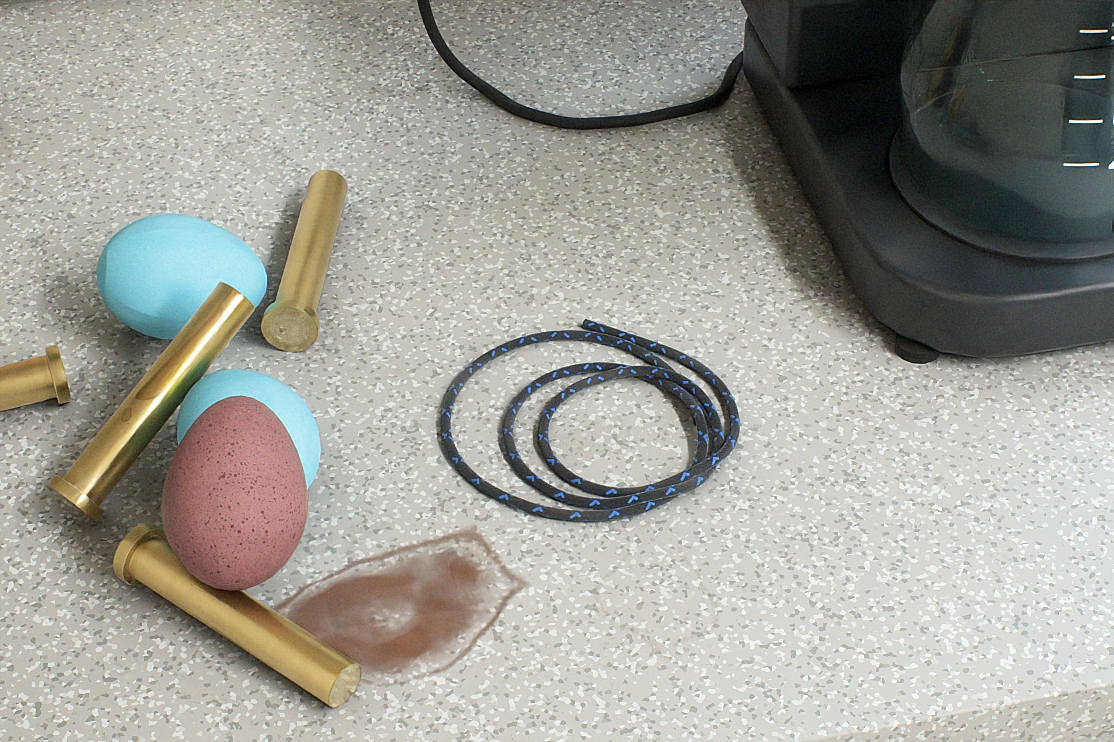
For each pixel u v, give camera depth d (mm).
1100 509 993
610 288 1109
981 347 1051
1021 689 916
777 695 915
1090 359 1068
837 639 937
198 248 1047
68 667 929
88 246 1137
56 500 1001
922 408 1043
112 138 1206
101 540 983
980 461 1016
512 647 935
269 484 907
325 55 1264
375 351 1075
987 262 1052
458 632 941
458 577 964
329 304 1102
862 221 1077
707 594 957
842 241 1097
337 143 1201
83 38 1279
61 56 1265
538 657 931
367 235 1142
